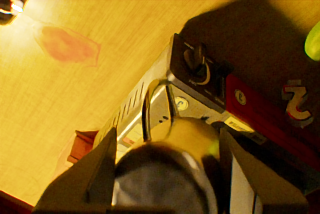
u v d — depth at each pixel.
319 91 0.536
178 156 0.185
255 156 0.545
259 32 0.475
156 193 0.192
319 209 0.609
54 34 0.528
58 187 0.142
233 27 0.476
